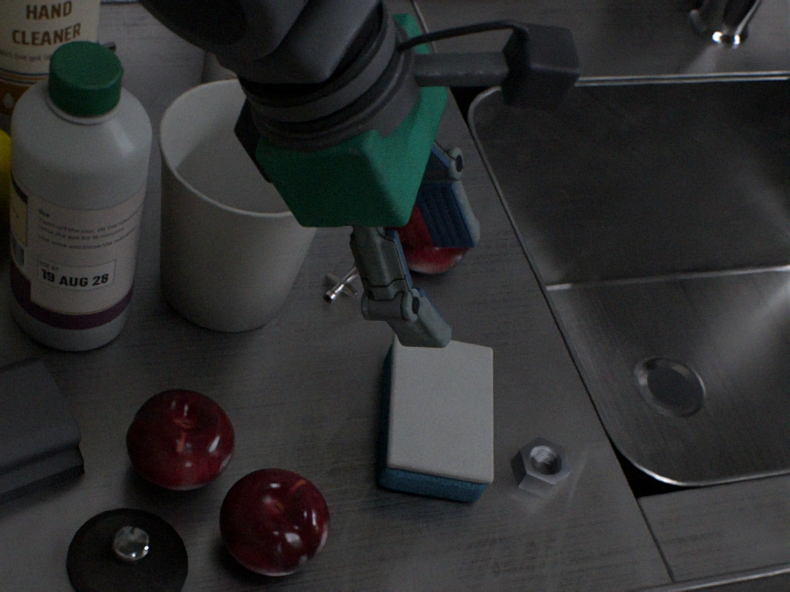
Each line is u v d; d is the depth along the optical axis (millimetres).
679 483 798
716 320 1224
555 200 1101
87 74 613
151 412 694
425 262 818
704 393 1168
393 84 482
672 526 778
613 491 783
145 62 904
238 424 753
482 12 1014
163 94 890
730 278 1259
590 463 791
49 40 760
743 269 1268
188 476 688
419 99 514
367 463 757
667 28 1053
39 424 683
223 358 777
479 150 928
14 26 748
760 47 1065
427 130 524
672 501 788
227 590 693
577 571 746
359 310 820
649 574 755
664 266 1230
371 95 477
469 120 943
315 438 759
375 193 500
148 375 759
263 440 750
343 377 788
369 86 473
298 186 511
